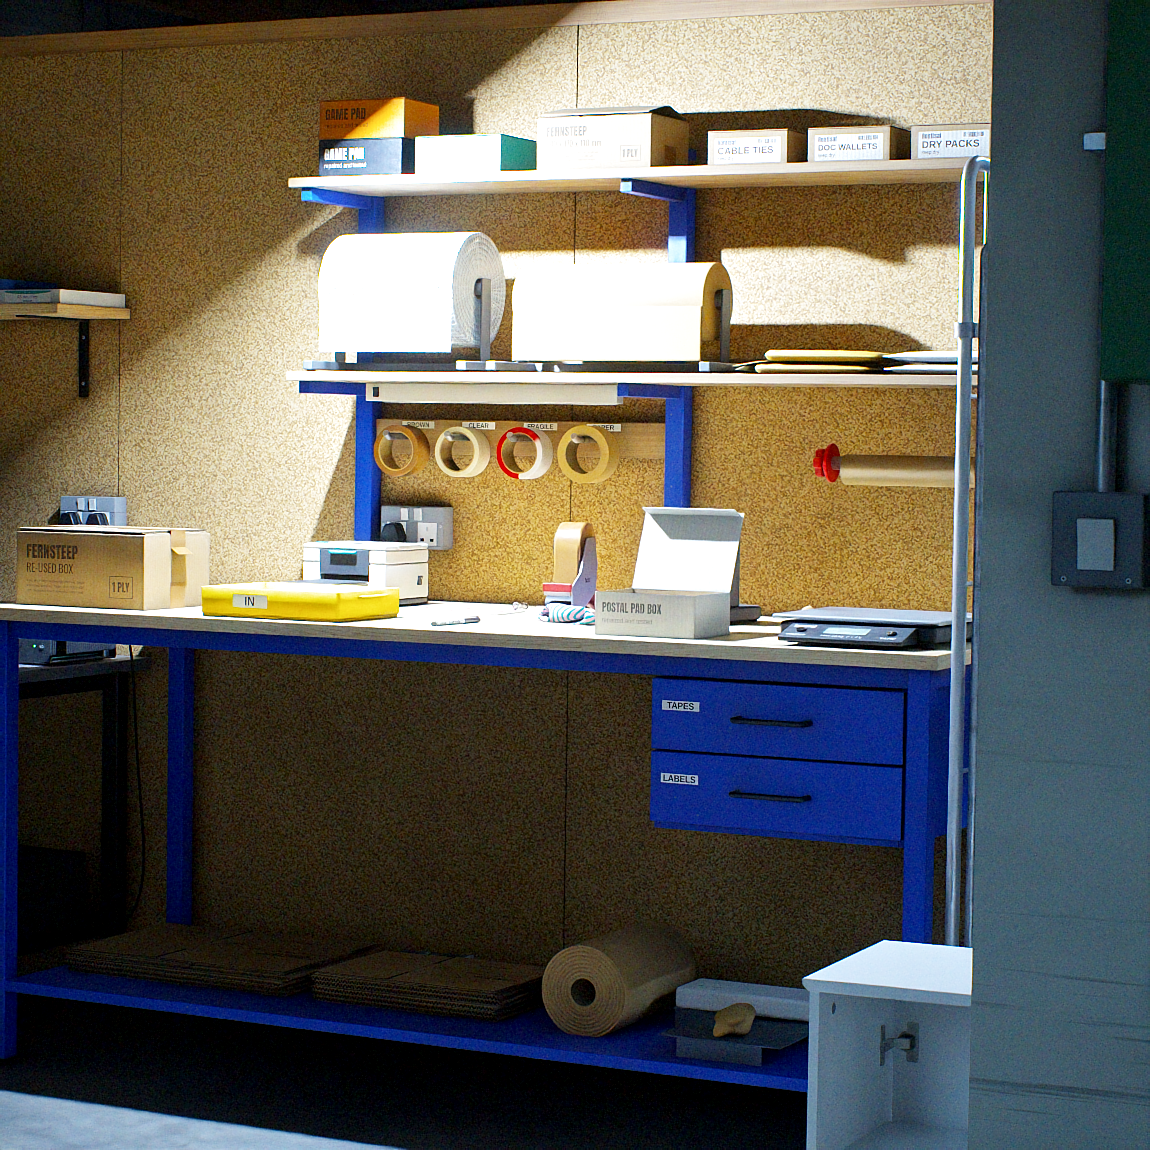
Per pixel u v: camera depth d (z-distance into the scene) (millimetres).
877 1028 3681
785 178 5363
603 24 5742
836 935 5584
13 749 5644
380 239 5706
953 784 4633
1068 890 2676
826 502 5563
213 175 6170
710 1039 5026
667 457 5652
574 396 5616
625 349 5457
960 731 4629
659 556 5163
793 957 5626
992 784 2705
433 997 5380
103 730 6251
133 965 5669
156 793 6290
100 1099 5390
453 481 5931
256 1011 5383
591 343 5489
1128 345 2488
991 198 2687
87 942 6388
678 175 5347
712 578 5103
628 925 5785
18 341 6417
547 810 5859
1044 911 2687
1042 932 2688
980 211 5404
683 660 4973
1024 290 2675
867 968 3555
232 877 6209
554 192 5804
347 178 5667
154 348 6253
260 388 6134
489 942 5930
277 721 6143
